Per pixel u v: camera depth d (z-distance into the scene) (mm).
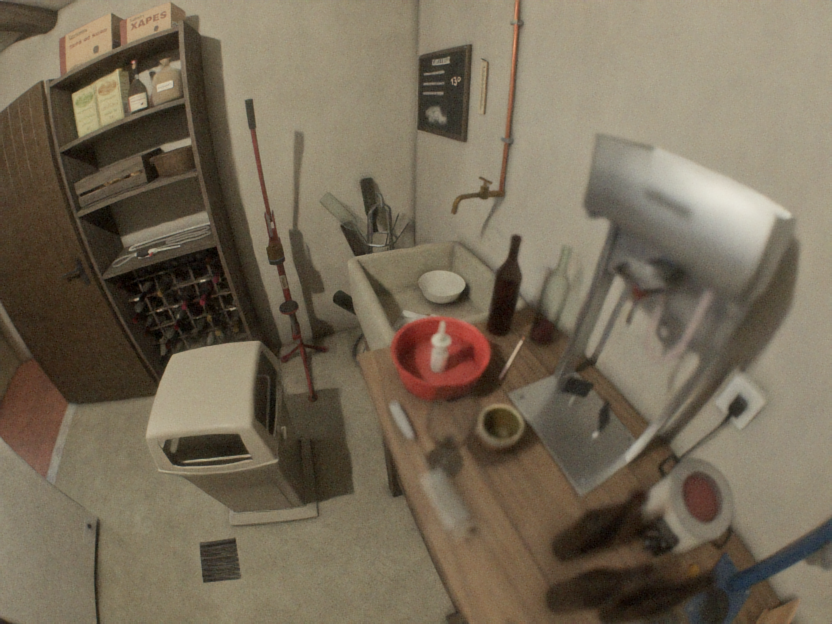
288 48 1099
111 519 988
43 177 723
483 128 1054
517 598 396
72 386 1391
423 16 1144
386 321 967
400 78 1382
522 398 736
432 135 1434
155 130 1054
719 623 235
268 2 912
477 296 1312
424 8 1110
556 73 667
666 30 345
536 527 498
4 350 1424
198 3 770
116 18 525
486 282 1220
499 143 999
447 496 508
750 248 233
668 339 593
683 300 425
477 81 988
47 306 1054
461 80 1056
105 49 564
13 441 1053
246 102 925
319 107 1339
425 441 654
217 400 826
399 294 1416
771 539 291
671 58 372
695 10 260
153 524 1048
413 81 1413
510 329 949
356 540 1166
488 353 741
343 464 1457
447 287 1431
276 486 1030
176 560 945
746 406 376
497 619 369
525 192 954
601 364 813
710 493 409
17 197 678
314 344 2124
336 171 1577
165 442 856
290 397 1765
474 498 552
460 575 436
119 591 714
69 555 606
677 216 320
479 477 587
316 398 1764
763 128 266
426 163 1579
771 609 190
